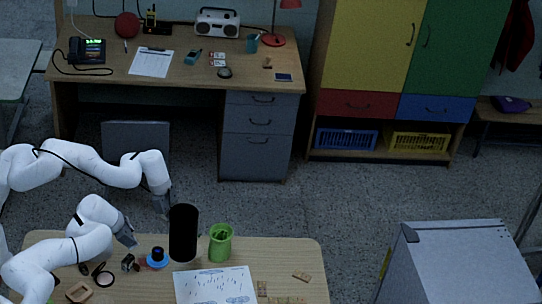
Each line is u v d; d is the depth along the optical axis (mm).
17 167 1985
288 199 3866
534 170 4380
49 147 1992
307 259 2572
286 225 3696
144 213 3633
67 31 3657
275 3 3713
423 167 4258
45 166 1953
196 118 4378
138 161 2103
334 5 3460
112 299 2229
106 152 3259
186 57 3512
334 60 3636
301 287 2457
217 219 3668
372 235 3713
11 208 3528
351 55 3623
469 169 4300
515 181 4259
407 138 4275
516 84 4429
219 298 2369
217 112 4281
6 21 5098
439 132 4430
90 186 3746
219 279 2439
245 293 2402
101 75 3342
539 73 4382
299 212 3791
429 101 3872
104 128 3135
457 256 2476
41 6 5349
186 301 2340
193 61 3504
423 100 3863
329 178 4059
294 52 3759
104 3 3803
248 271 2487
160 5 3845
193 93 4273
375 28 3522
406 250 2500
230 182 3922
